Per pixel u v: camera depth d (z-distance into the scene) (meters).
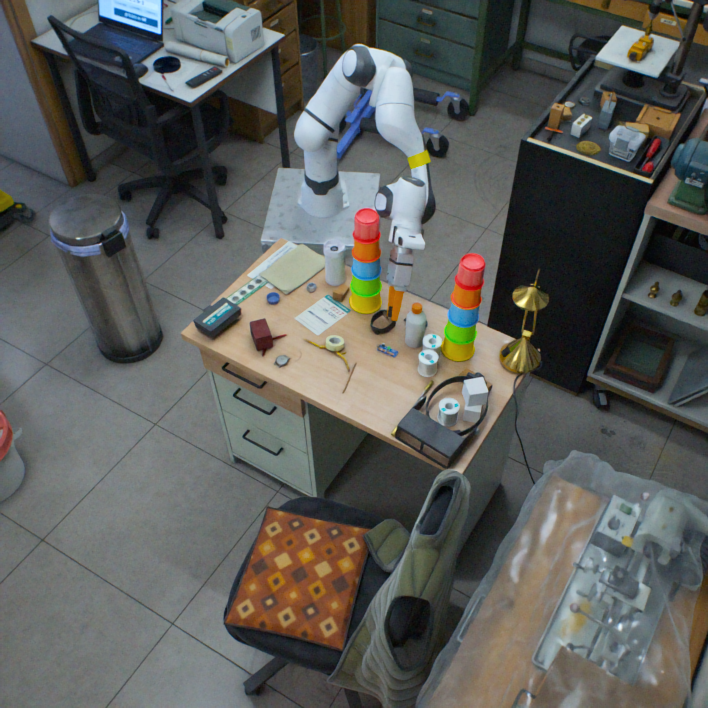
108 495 2.796
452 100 4.268
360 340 2.273
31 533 2.695
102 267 2.775
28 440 2.934
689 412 2.889
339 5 4.484
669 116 2.510
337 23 4.678
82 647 2.451
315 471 2.591
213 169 3.831
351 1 4.521
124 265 2.837
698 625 1.593
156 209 3.626
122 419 3.007
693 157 2.204
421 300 2.384
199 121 3.184
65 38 3.091
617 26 4.279
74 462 2.879
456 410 2.052
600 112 2.595
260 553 2.118
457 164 4.106
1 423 2.662
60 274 3.498
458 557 2.684
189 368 3.178
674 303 2.619
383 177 4.017
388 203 2.098
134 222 3.736
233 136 4.204
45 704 2.340
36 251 3.588
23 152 3.903
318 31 4.792
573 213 2.529
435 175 4.040
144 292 3.024
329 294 2.389
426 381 2.184
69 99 3.646
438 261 3.627
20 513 2.740
